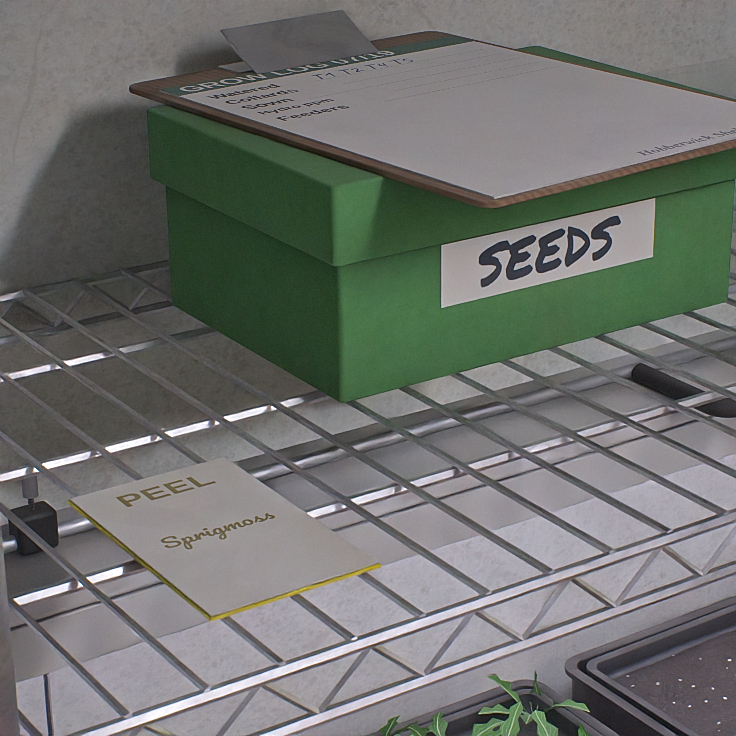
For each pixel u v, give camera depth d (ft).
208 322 3.436
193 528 2.664
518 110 3.308
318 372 3.135
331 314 3.059
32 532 2.679
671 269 3.418
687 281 3.449
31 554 3.189
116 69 3.712
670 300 3.440
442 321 3.159
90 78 3.687
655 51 4.473
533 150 3.061
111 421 3.949
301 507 3.343
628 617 5.017
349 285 3.030
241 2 3.821
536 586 2.533
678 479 4.963
